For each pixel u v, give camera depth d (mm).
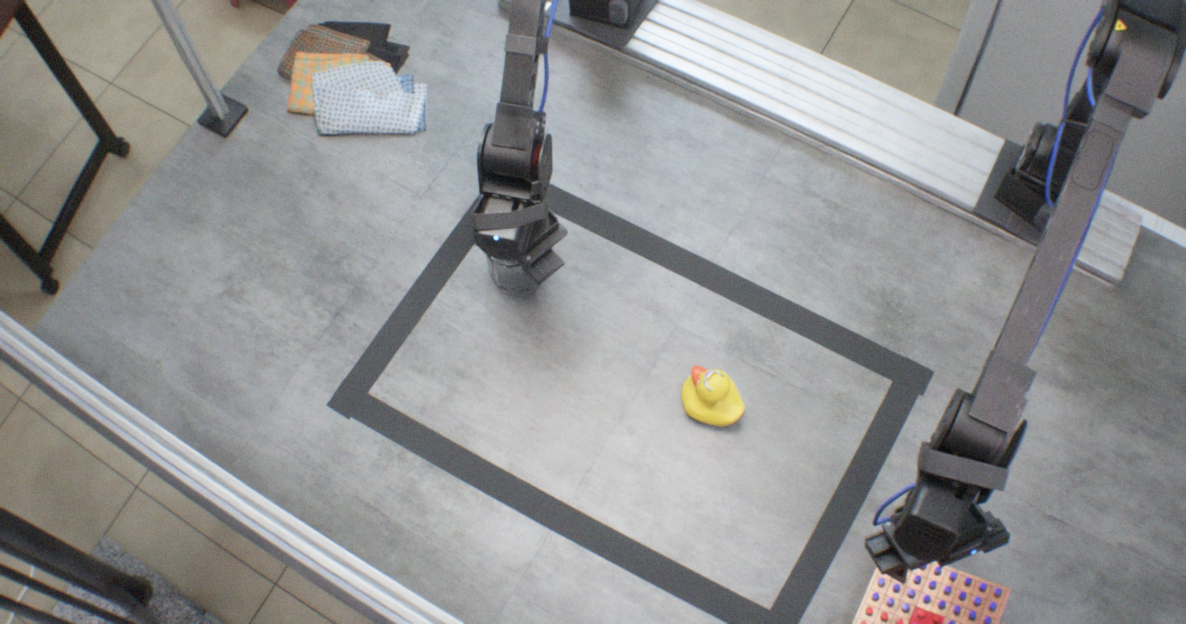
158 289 1568
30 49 2892
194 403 1490
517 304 1543
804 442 1446
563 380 1493
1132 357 1481
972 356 1490
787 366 1493
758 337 1512
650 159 1638
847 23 2828
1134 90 990
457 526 1409
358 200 1622
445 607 1364
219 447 1461
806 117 1624
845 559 1377
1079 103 1248
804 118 1615
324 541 816
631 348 1510
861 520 1398
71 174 2700
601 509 1415
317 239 1596
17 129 2771
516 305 1542
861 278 1546
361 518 1416
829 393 1474
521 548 1395
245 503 834
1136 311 1511
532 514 1414
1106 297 1522
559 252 1576
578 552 1391
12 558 2263
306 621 2205
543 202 1326
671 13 1705
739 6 2858
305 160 1656
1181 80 1778
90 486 2337
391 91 1682
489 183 1322
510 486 1431
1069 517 1387
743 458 1439
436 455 1451
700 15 1702
